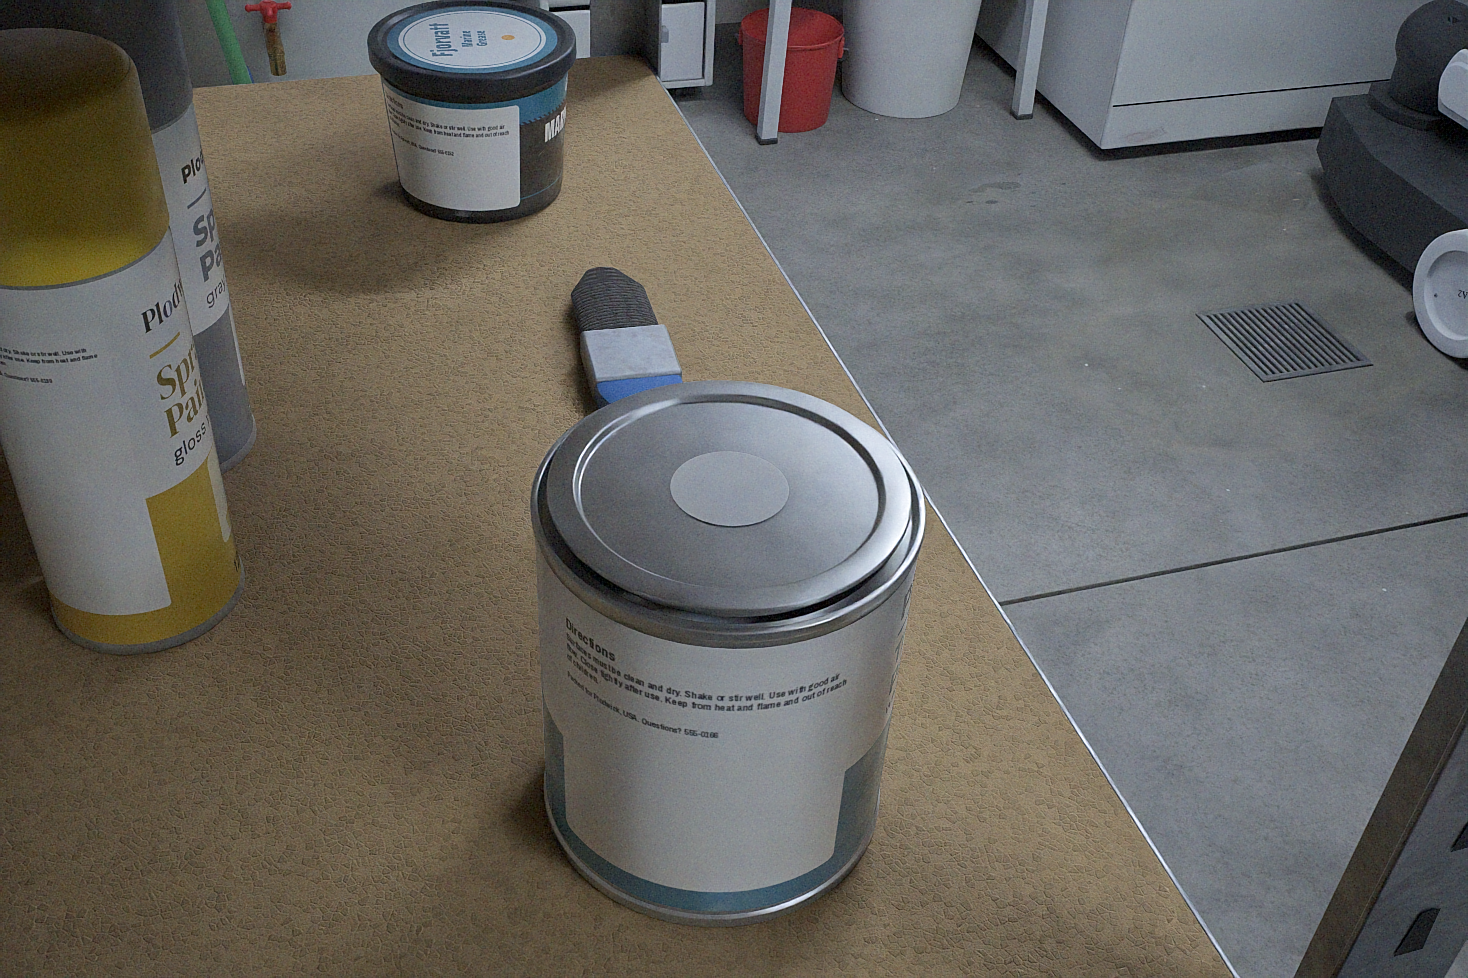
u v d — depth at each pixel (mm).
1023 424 2198
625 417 432
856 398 662
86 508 480
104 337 446
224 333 575
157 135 511
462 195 752
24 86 412
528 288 719
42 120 403
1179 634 1866
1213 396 2280
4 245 420
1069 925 453
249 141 823
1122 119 2825
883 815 482
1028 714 519
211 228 553
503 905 448
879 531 397
